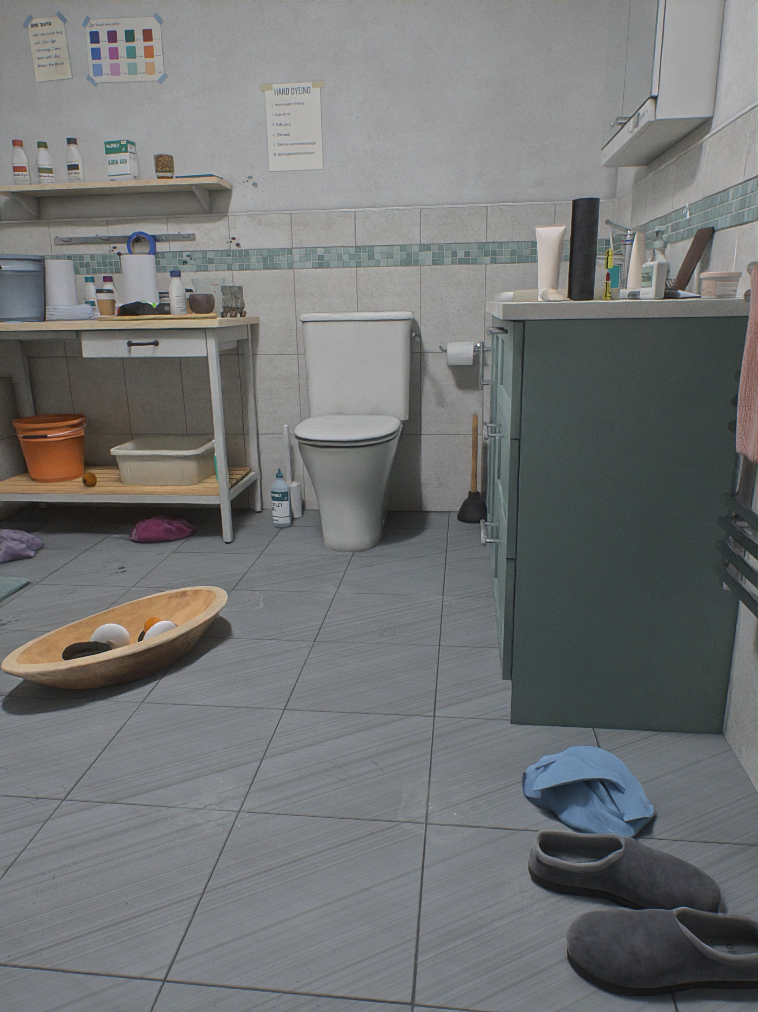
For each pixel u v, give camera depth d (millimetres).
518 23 2532
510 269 2753
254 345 2951
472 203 2713
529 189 2676
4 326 2530
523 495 1375
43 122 2813
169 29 2668
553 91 2578
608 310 1261
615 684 1463
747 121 1381
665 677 1445
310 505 3117
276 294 2883
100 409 3107
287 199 2786
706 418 1296
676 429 1308
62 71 2750
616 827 1183
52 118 2805
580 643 1447
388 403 2777
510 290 2774
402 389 2755
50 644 1735
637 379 1291
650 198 2104
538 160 2646
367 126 2681
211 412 3052
